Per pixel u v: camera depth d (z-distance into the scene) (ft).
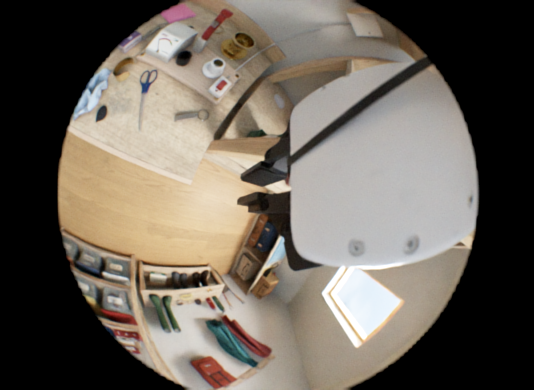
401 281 1.195
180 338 1.145
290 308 4.819
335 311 2.606
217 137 2.240
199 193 3.828
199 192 3.817
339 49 0.469
